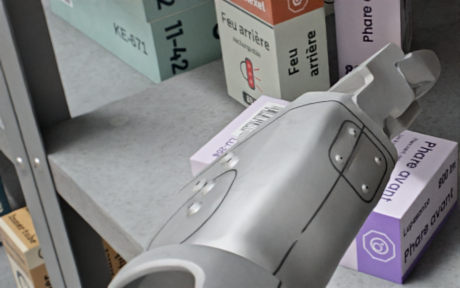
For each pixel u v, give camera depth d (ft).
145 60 2.378
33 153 2.072
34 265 3.319
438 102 2.132
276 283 0.799
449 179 1.732
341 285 1.639
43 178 2.090
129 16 2.345
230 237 0.831
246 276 0.783
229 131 1.791
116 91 2.362
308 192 0.877
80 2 2.562
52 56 2.049
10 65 1.937
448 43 2.366
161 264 0.788
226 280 0.770
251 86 2.086
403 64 1.158
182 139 2.046
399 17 2.092
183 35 2.348
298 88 2.019
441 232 1.748
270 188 0.864
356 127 0.964
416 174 1.651
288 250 0.848
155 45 2.305
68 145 2.044
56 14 2.750
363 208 0.921
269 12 1.894
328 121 0.937
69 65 2.486
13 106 2.062
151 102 2.182
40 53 2.028
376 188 0.947
